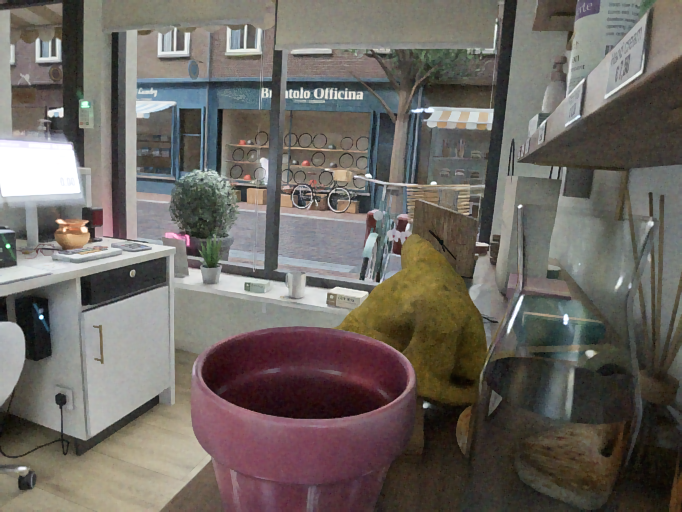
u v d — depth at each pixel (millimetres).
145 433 1900
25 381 1740
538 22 898
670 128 277
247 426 226
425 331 471
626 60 186
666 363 368
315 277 2521
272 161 2494
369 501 267
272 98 2437
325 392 352
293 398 352
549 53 1932
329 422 224
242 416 227
